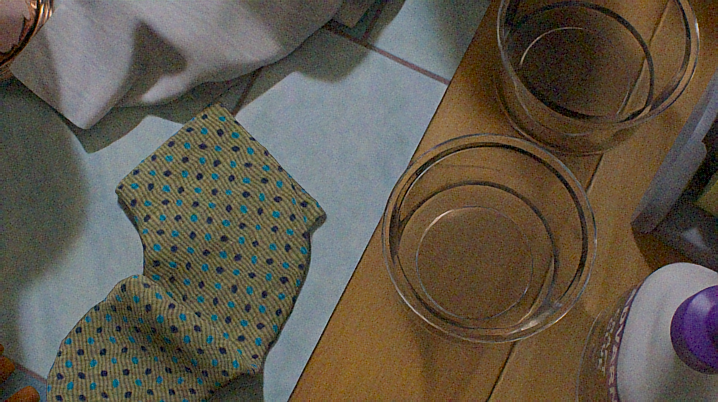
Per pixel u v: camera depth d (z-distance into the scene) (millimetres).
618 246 528
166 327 492
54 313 518
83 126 529
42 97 542
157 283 517
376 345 516
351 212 530
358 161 537
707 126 489
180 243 513
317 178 535
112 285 521
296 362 512
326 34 553
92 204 531
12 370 490
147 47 531
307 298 520
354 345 516
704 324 367
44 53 543
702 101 519
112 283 521
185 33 521
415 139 540
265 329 513
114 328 508
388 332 517
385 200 532
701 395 396
